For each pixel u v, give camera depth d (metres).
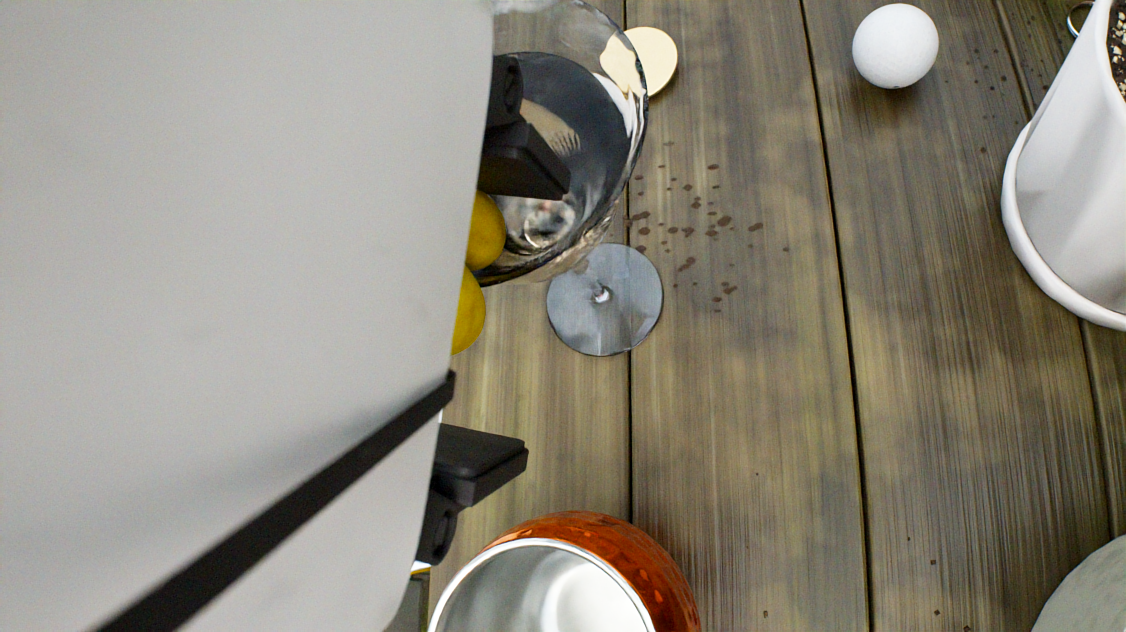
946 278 0.280
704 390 0.299
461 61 0.074
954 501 0.253
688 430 0.296
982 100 0.298
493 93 0.105
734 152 0.331
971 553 0.245
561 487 0.306
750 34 0.349
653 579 0.208
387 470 0.069
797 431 0.281
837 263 0.298
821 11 0.340
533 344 0.333
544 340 0.331
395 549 0.077
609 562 0.198
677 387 0.303
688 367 0.304
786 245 0.308
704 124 0.341
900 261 0.289
